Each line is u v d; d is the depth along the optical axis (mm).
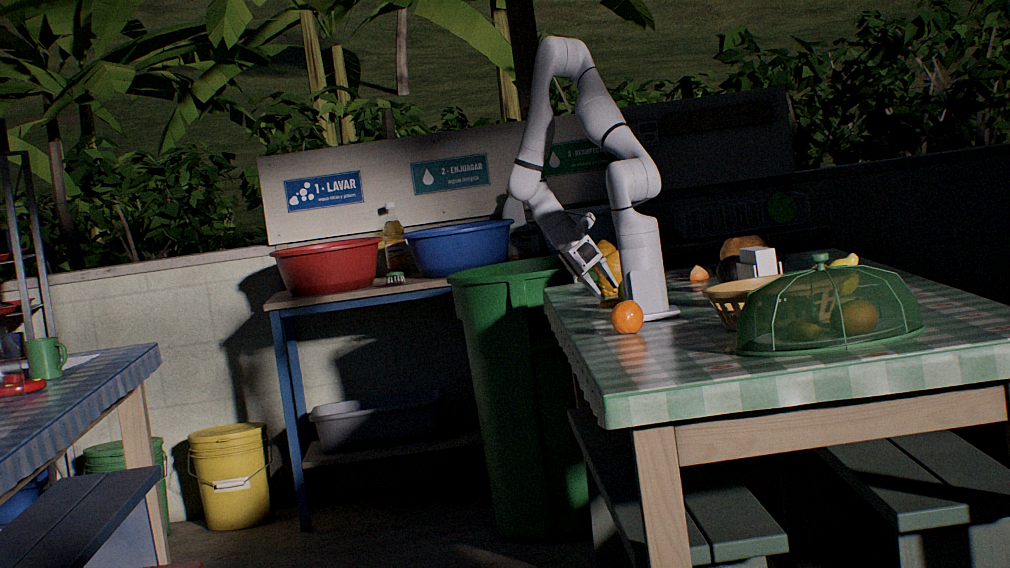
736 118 7545
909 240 7648
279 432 7643
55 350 5338
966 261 7659
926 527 3929
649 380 3777
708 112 7541
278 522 7374
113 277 7584
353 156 7543
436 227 7414
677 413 3672
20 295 7171
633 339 4453
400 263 7471
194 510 7657
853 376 3677
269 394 7631
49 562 4612
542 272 6259
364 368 7633
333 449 7223
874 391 3675
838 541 5873
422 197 7560
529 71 7560
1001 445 6957
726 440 3765
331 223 7559
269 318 7610
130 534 5717
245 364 7620
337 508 7494
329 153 7539
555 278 6271
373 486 7667
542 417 6345
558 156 7559
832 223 7636
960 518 3928
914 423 3772
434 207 7564
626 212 4759
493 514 6979
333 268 7096
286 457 7651
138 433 5928
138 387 5918
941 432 4712
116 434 7628
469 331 6445
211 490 7345
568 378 6319
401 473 7666
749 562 4049
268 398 7632
